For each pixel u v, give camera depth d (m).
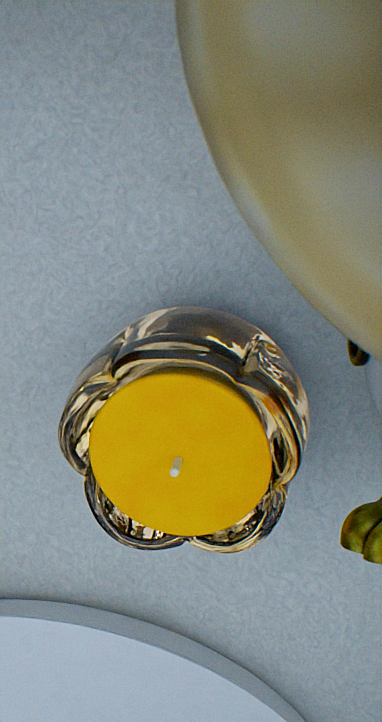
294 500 0.241
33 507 0.268
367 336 0.092
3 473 0.265
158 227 0.217
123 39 0.197
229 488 0.207
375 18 0.061
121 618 0.268
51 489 0.263
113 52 0.199
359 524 0.179
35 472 0.262
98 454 0.212
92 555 0.270
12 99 0.212
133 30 0.195
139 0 0.191
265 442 0.198
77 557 0.272
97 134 0.210
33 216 0.225
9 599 0.279
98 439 0.210
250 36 0.079
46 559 0.275
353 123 0.071
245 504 0.207
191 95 0.090
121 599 0.274
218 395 0.196
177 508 0.213
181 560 0.261
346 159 0.075
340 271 0.087
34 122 0.213
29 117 0.213
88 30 0.198
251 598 0.260
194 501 0.211
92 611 0.269
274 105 0.080
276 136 0.082
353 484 0.233
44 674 0.273
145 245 0.220
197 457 0.205
